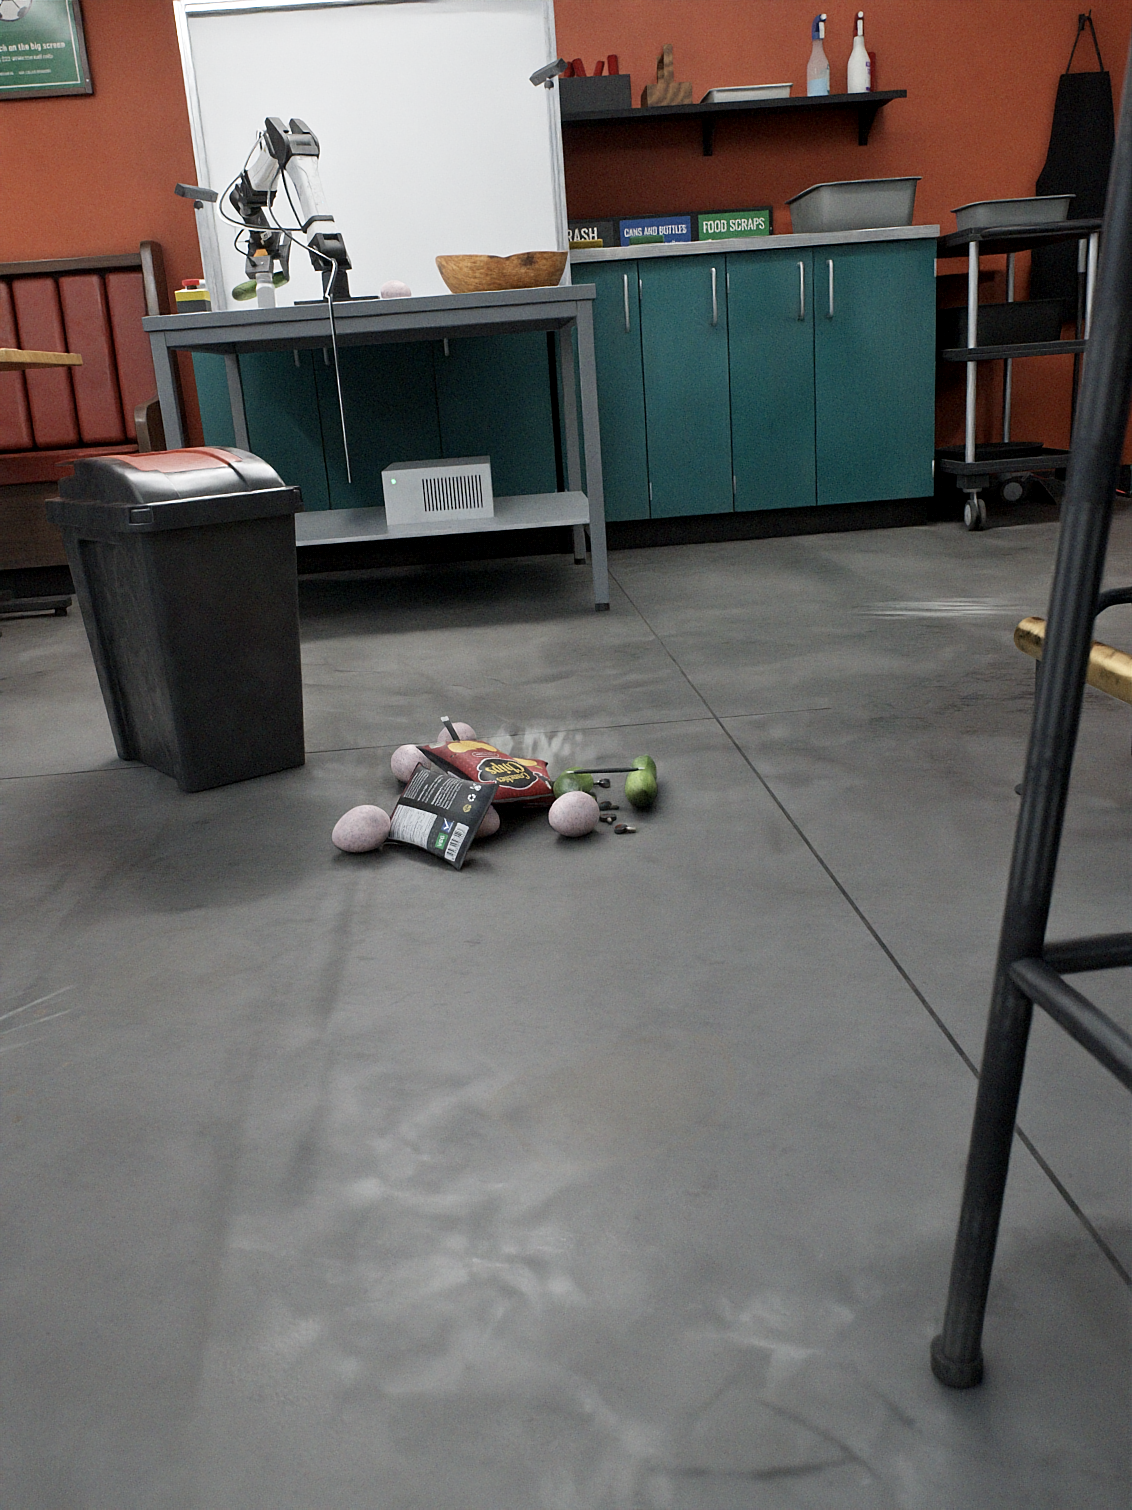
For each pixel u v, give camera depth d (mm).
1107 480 577
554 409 4436
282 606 2024
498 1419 757
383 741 2233
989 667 2429
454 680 2653
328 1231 938
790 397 4247
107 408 4569
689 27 4447
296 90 3760
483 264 3299
